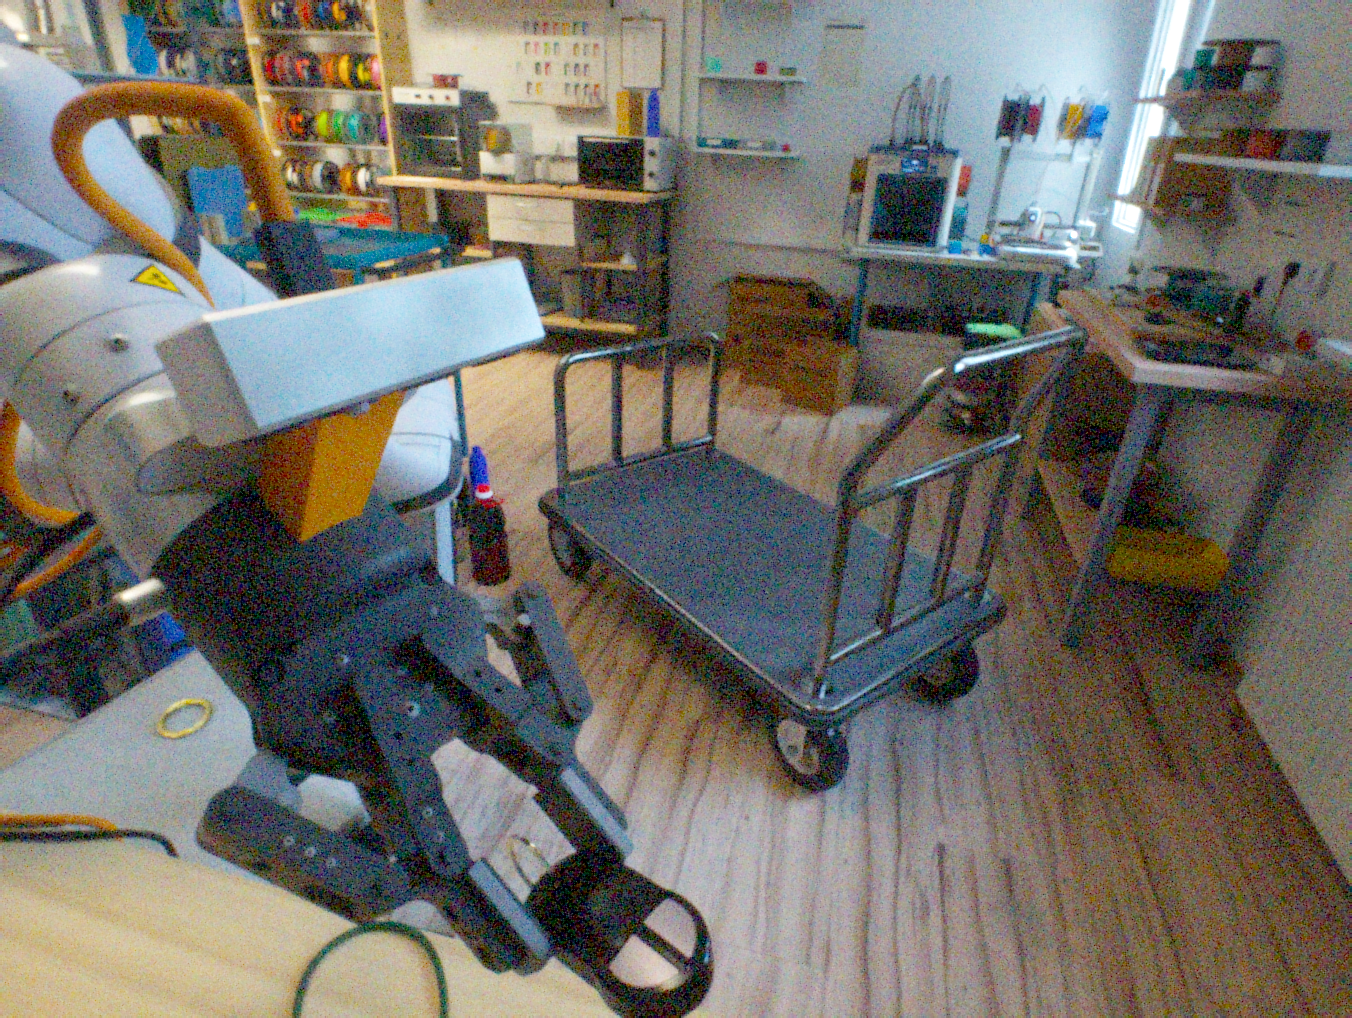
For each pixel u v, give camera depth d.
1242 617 1.916
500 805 1.477
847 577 1.746
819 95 3.749
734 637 1.525
